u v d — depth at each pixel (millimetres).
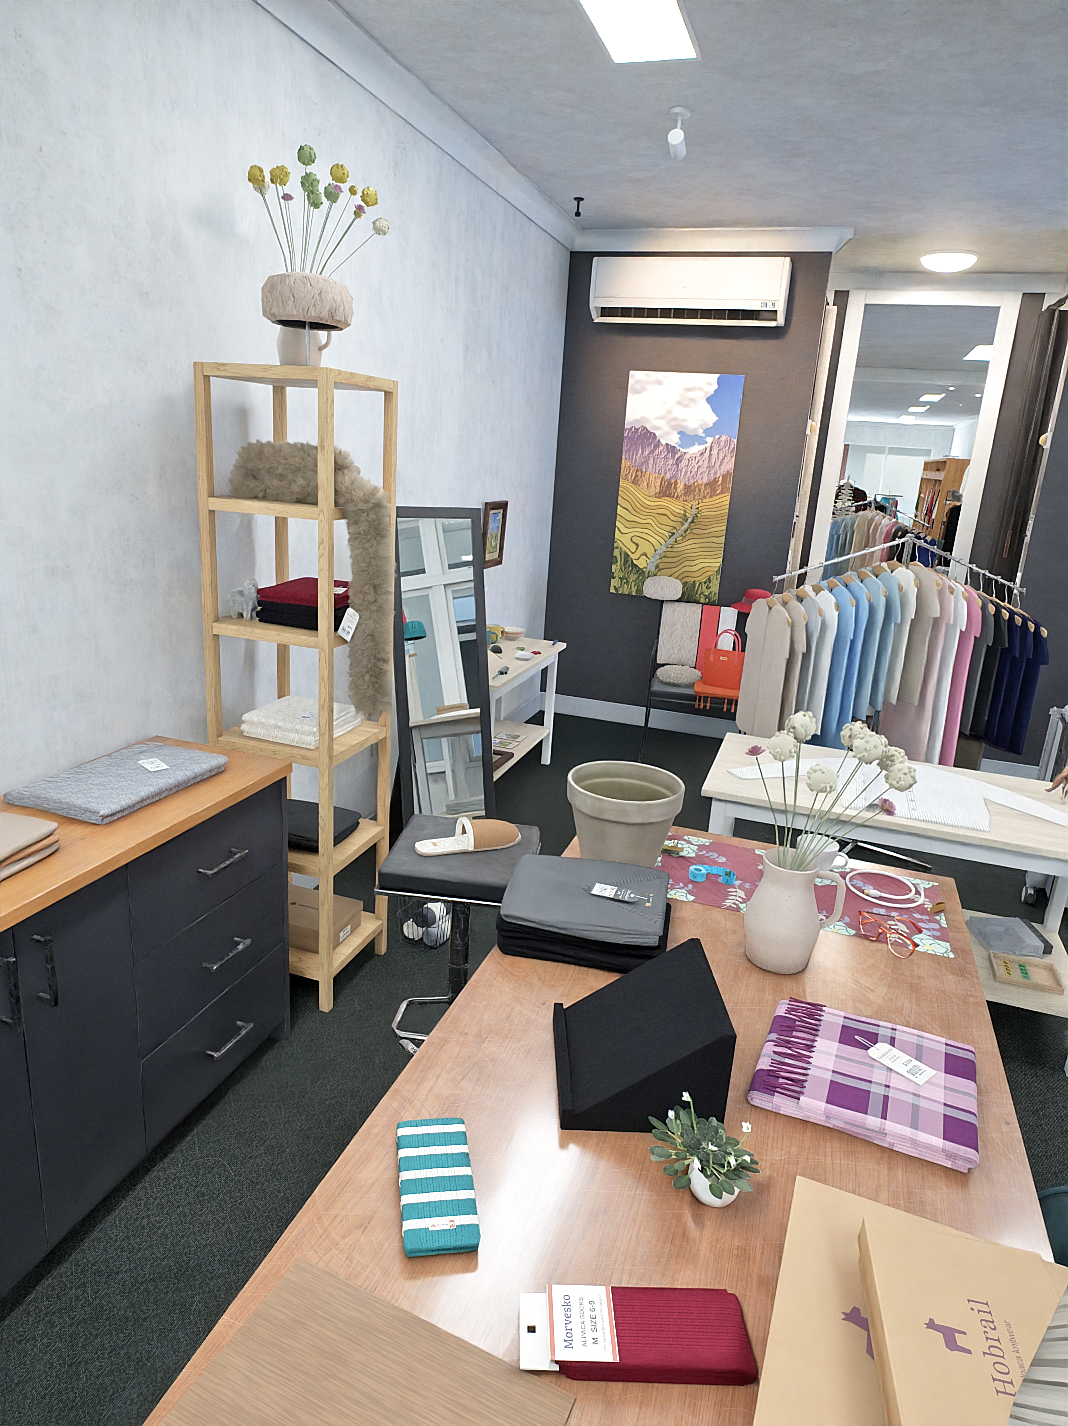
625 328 5528
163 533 2545
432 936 3263
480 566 3669
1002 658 3986
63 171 2063
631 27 2782
